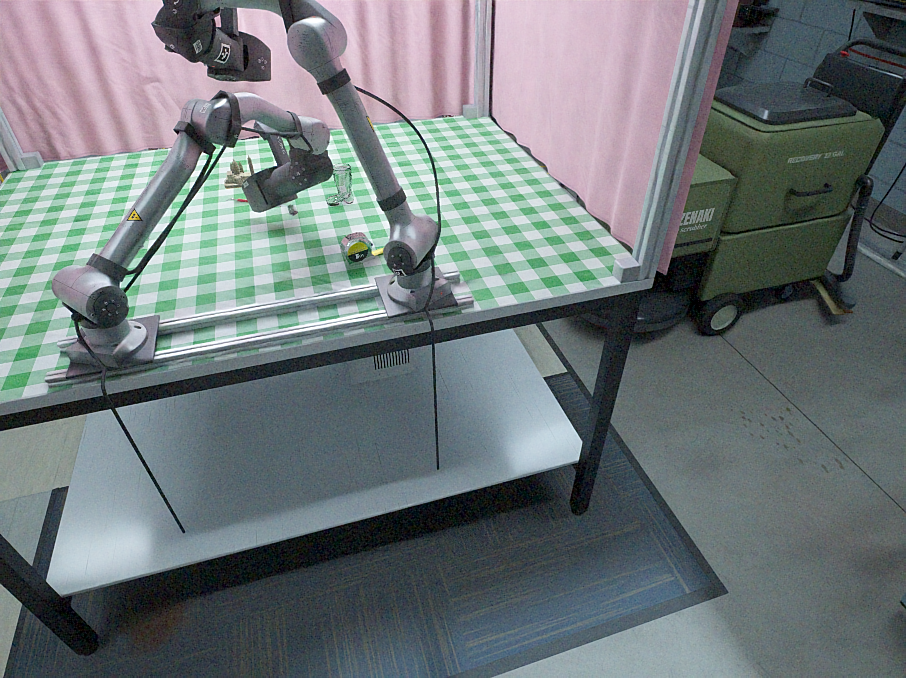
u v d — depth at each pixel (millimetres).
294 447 1652
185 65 1605
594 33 1236
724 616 1505
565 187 3501
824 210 2186
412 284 1045
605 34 1199
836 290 2441
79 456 1627
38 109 1563
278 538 1429
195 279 1170
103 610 1514
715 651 1437
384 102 967
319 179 1183
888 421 2028
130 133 1663
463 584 1569
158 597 1541
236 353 993
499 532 1691
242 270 1196
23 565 1196
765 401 2107
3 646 1445
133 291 1138
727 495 1794
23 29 1445
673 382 2186
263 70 1116
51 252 1255
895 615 1502
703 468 1875
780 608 1520
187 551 1401
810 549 1650
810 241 2274
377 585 1568
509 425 1714
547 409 1764
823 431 1994
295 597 1542
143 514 1481
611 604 1525
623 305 1209
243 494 1529
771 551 1647
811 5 3285
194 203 1434
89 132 1637
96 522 1463
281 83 1709
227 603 1529
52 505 1765
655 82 1059
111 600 1535
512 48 1651
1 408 909
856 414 2055
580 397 2117
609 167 1274
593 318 2306
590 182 1360
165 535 1435
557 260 1221
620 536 1679
